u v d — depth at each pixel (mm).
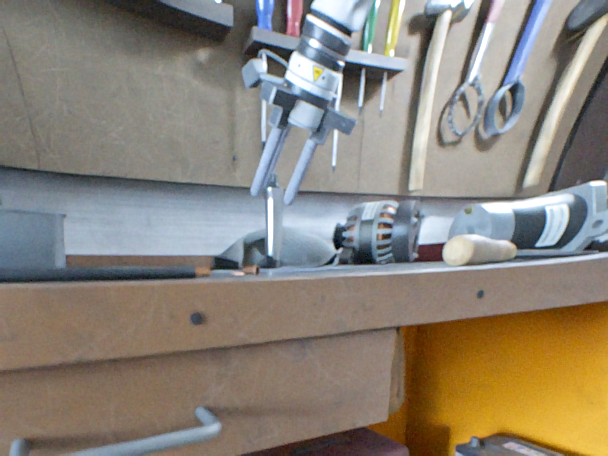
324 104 549
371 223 802
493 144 1098
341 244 878
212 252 877
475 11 970
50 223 464
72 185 736
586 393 853
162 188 802
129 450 221
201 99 761
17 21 641
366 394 344
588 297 417
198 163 785
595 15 1050
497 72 1040
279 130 563
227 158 807
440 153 1033
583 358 848
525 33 1024
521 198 1250
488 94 1047
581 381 856
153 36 709
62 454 245
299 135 860
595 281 413
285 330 276
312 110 548
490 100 1045
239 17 760
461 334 1064
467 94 1020
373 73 875
